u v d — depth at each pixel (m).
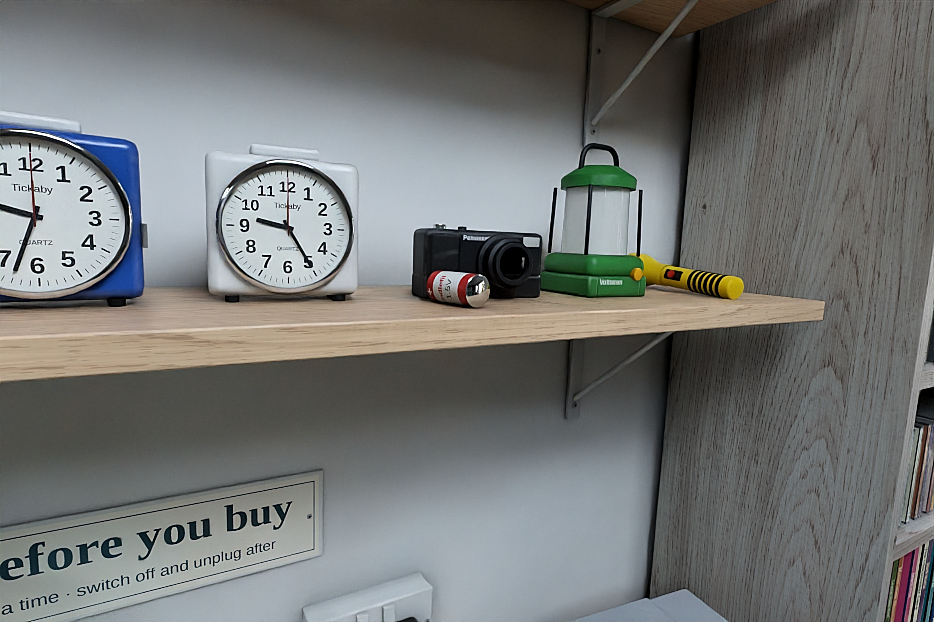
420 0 0.559
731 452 0.727
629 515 0.838
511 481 0.708
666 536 0.827
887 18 0.556
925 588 0.735
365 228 0.562
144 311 0.327
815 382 0.630
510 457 0.702
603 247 0.532
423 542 0.651
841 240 0.601
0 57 0.402
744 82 0.694
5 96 0.406
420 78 0.570
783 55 0.650
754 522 0.701
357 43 0.532
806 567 0.645
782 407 0.664
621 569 0.845
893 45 0.552
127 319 0.295
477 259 0.464
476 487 0.680
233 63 0.480
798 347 0.645
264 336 0.295
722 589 0.745
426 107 0.578
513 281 0.458
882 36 0.561
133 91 0.446
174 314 0.319
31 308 0.321
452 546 0.673
